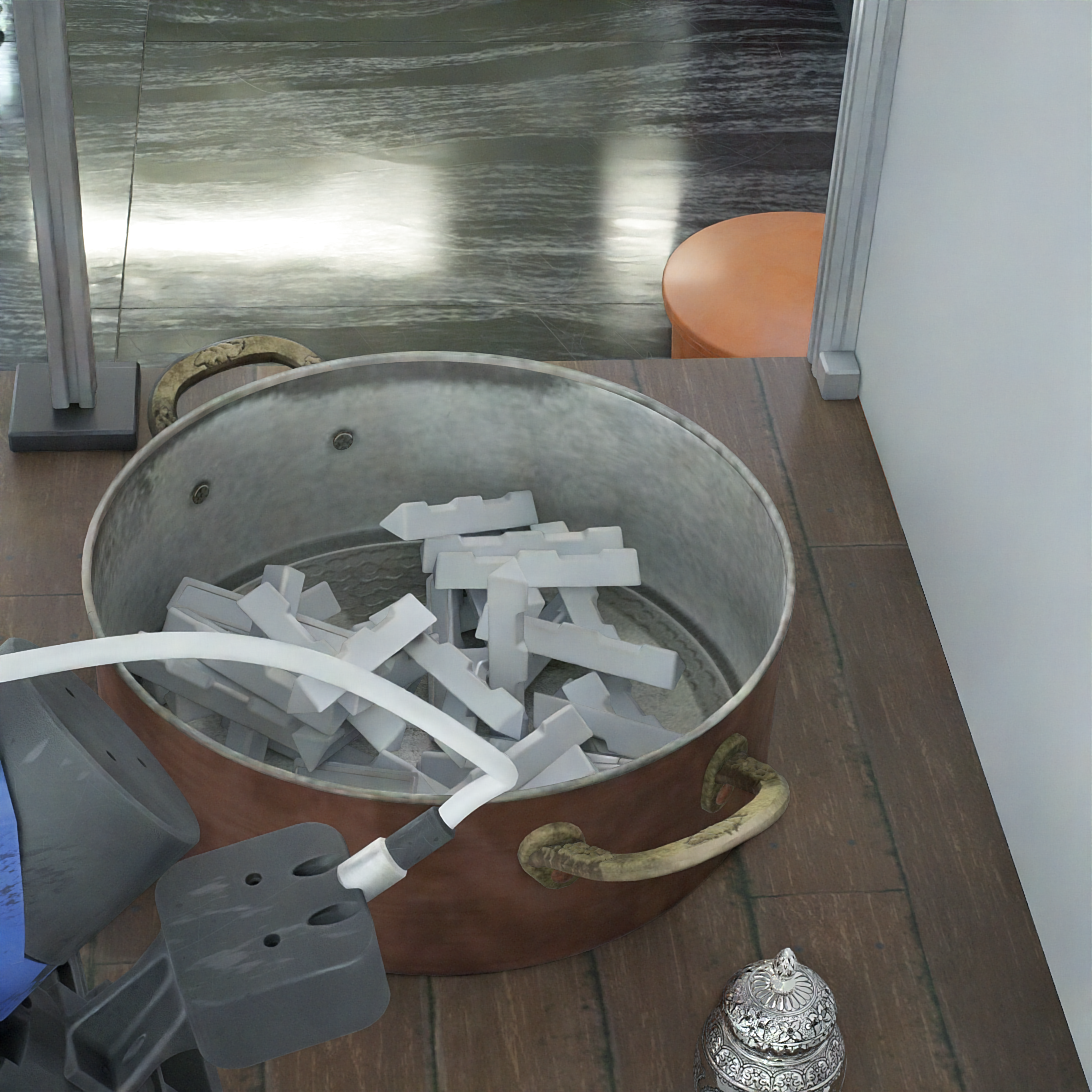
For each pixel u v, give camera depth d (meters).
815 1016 0.814
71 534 1.127
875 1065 0.906
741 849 0.989
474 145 2.884
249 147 2.858
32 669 0.520
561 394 1.080
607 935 0.936
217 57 3.025
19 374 1.203
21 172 2.792
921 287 1.111
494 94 2.983
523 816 0.877
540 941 0.921
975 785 1.024
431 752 0.983
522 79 3.015
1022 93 0.951
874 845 0.994
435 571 1.056
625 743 0.993
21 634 1.072
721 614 1.073
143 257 2.664
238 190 2.782
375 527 1.131
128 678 0.905
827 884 0.976
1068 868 0.919
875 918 0.963
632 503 1.094
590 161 2.867
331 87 2.978
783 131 2.942
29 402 1.186
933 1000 0.932
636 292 2.652
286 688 0.978
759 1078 0.818
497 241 2.721
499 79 3.013
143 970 0.575
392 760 0.973
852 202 1.193
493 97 2.977
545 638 1.030
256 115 2.917
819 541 1.148
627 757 0.994
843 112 1.171
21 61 1.067
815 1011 0.838
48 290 1.141
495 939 0.914
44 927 0.529
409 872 0.889
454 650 0.998
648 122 2.945
